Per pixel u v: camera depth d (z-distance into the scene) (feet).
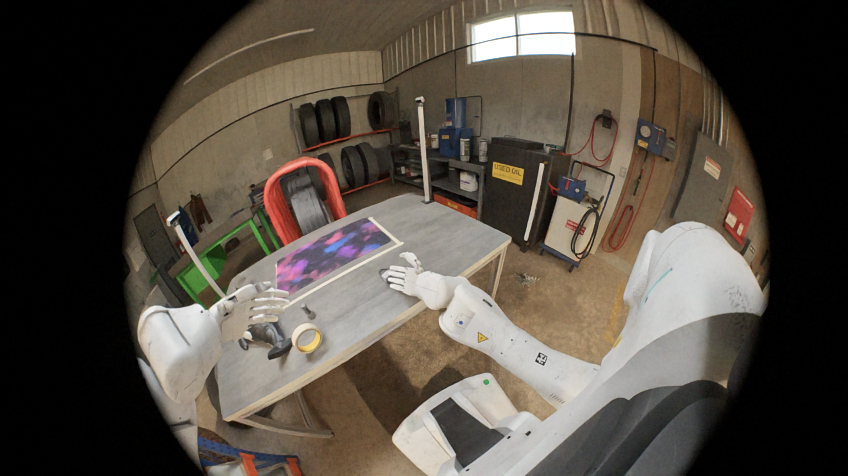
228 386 0.808
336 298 1.927
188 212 4.353
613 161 4.204
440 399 2.332
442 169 9.964
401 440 1.709
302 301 1.870
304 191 4.145
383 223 3.206
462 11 3.655
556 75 3.852
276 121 7.217
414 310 1.920
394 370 3.593
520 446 0.318
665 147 2.338
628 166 3.842
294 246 2.815
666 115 1.763
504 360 0.947
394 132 13.049
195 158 3.392
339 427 2.450
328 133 8.461
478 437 1.026
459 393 2.103
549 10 1.894
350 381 3.303
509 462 0.252
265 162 8.202
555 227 5.463
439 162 9.571
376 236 2.876
